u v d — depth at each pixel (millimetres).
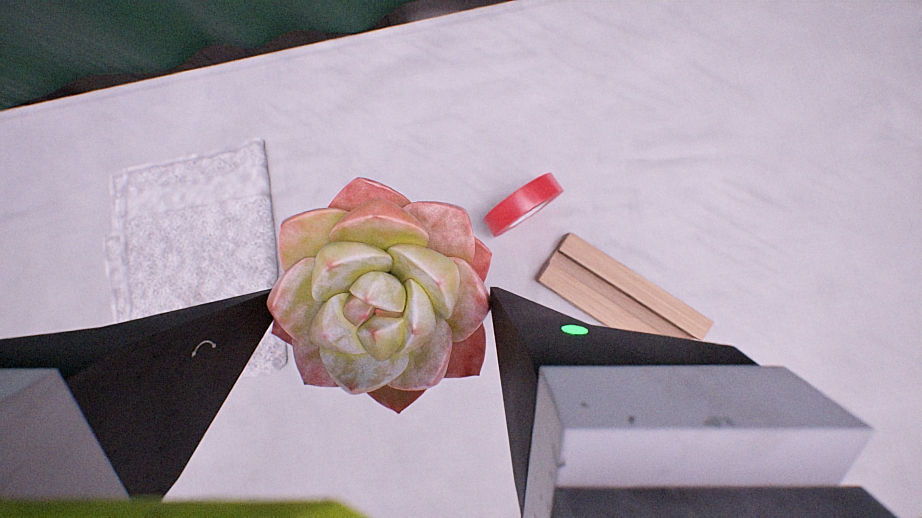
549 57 335
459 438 313
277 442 328
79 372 51
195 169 351
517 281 320
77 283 361
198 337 75
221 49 711
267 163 353
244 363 91
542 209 323
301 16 341
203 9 313
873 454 282
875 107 304
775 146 309
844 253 297
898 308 290
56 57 349
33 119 383
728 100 316
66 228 368
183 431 70
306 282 91
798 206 303
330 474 321
